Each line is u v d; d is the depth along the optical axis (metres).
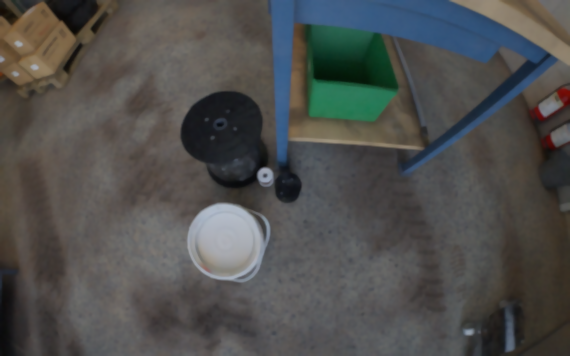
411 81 0.904
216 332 0.776
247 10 1.448
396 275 0.857
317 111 0.805
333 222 0.938
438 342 0.734
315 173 1.010
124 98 1.170
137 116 1.119
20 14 2.141
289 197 0.877
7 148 1.074
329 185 0.992
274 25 0.331
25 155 1.047
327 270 0.871
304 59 0.957
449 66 1.303
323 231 0.925
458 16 0.255
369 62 0.874
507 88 0.378
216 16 1.428
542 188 0.986
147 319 0.776
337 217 0.945
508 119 1.169
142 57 1.294
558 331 0.606
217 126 0.755
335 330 0.784
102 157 1.035
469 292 0.806
